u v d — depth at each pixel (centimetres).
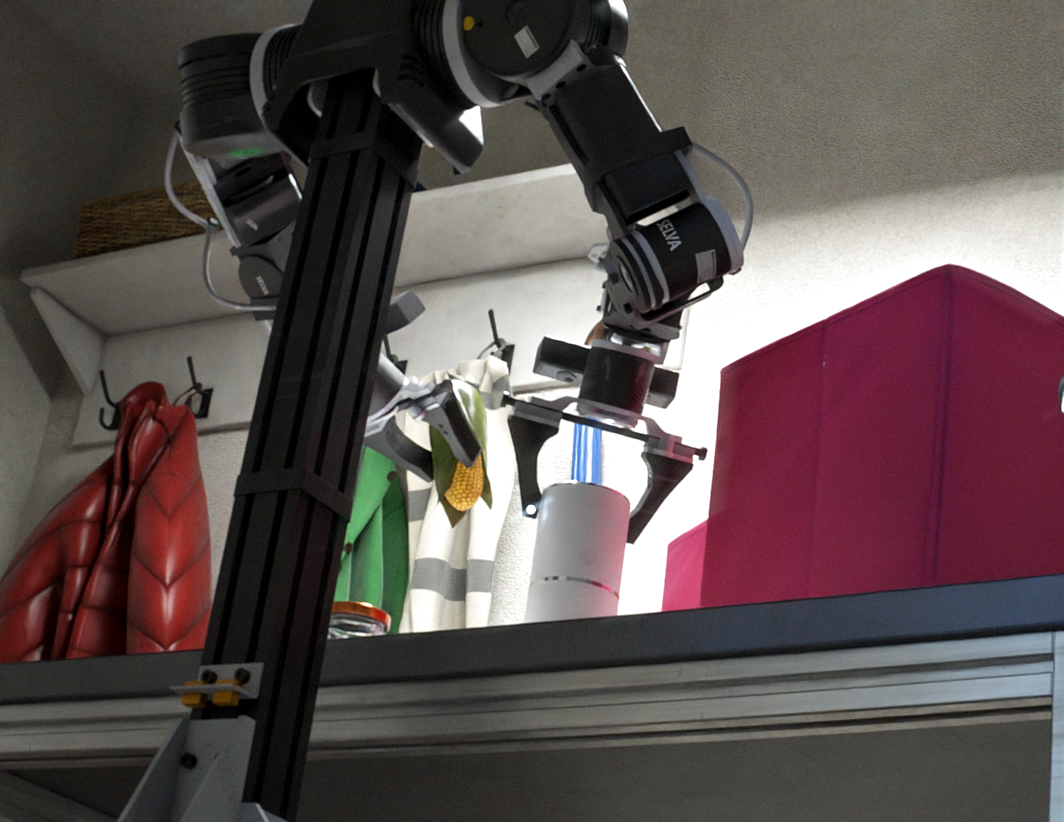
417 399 198.8
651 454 168.6
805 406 157.0
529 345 317.9
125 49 376.9
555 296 320.5
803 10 330.8
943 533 140.6
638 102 150.4
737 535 157.7
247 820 128.5
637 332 163.7
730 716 134.9
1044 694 126.0
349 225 150.4
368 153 153.3
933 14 319.3
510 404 166.4
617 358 166.7
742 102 326.6
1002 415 148.1
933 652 130.7
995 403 147.9
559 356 173.2
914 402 147.1
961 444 144.3
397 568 306.0
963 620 129.7
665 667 138.9
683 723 136.5
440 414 197.8
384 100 151.8
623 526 165.8
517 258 324.3
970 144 304.3
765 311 305.0
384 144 154.8
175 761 131.8
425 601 289.4
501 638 144.8
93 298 347.8
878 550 143.7
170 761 131.3
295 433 143.7
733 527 158.5
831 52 324.0
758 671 135.6
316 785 178.8
